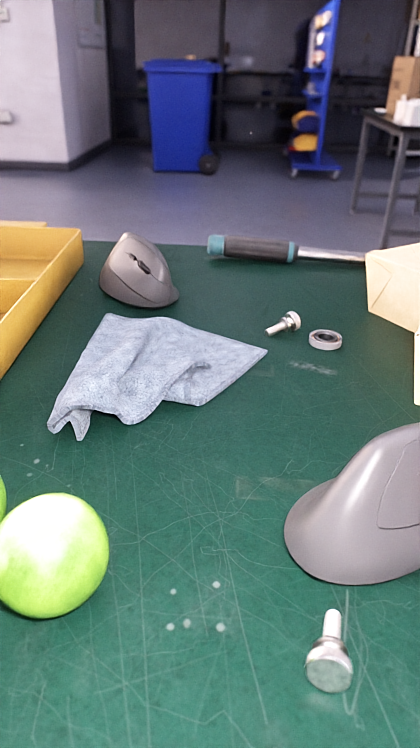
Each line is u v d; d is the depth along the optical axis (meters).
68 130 5.536
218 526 0.313
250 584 0.279
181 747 0.212
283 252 0.712
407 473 0.274
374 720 0.223
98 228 3.768
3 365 0.447
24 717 0.220
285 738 0.216
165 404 0.422
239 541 0.304
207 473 0.353
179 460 0.364
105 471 0.352
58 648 0.246
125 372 0.426
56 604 0.236
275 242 0.714
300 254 0.717
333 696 0.231
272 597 0.272
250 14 7.745
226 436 0.388
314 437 0.390
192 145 5.505
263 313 0.580
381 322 0.568
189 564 0.289
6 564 0.232
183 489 0.339
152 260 0.557
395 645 0.252
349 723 0.221
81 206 4.309
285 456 0.370
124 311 0.575
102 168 5.809
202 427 0.397
